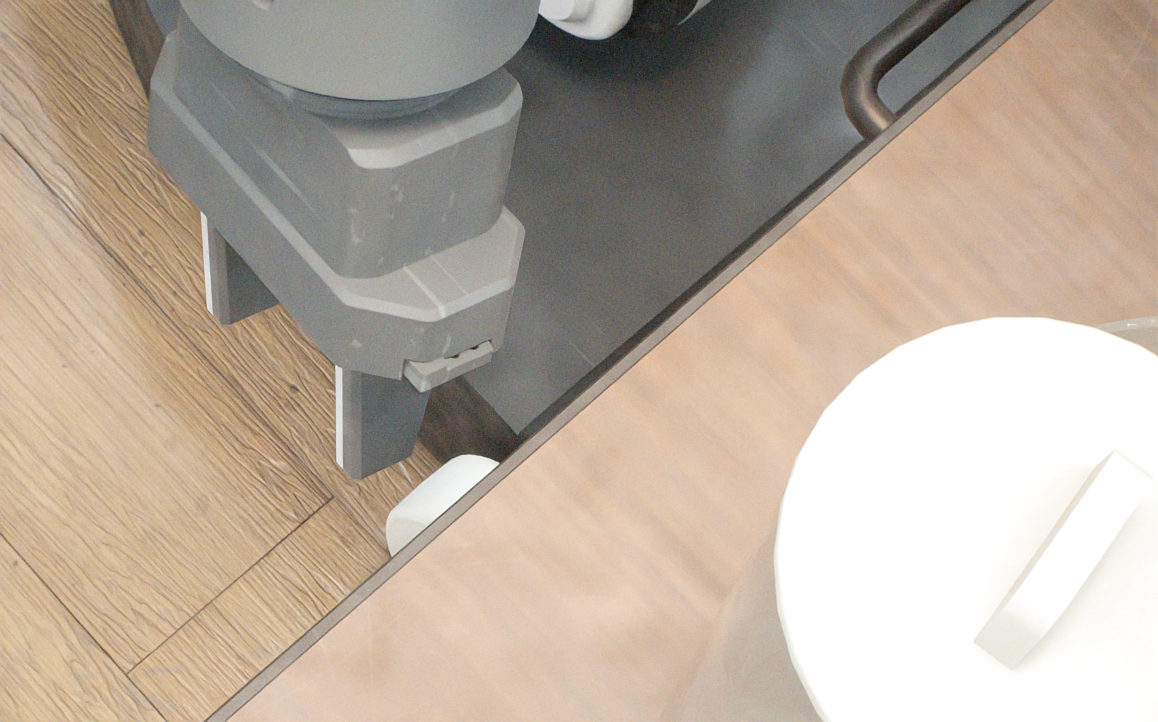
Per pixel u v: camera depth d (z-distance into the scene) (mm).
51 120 1491
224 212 661
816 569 448
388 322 630
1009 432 456
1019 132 732
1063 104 736
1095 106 737
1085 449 457
